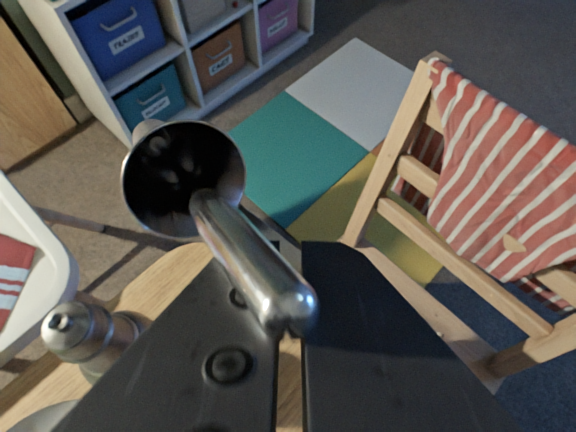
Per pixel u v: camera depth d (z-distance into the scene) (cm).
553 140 41.3
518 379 109.8
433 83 47.2
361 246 80.5
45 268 47.2
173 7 113.7
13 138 134.1
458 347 71.0
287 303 6.8
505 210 50.0
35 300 45.4
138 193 13.9
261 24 150.8
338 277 8.7
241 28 150.2
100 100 122.4
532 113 155.1
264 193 138.8
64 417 5.8
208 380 6.4
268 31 156.1
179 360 6.7
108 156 147.9
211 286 8.5
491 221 51.7
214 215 9.7
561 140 41.1
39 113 135.2
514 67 167.1
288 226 133.1
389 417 5.8
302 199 137.5
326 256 9.4
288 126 153.0
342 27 180.7
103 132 153.4
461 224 55.6
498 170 48.2
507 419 5.8
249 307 7.5
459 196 53.4
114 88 117.0
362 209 69.9
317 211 135.1
